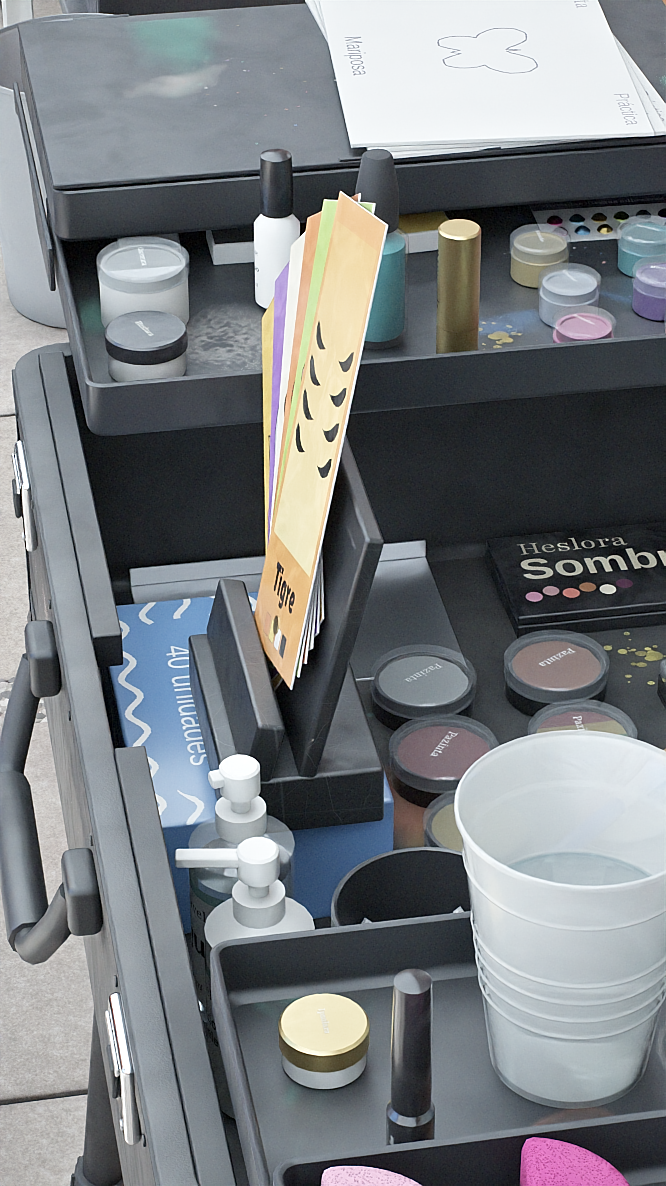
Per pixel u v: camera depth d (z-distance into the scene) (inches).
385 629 55.88
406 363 51.59
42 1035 92.50
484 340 54.04
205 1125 37.18
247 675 46.85
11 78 131.39
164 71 58.69
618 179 56.35
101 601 47.18
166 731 49.28
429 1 60.97
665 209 58.27
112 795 43.05
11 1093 90.30
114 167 54.96
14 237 129.77
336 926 42.62
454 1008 38.74
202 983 46.16
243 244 56.40
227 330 54.37
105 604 47.11
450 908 44.65
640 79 58.10
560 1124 33.90
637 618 55.88
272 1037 38.27
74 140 55.97
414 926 38.81
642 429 57.41
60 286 55.03
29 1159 87.95
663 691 53.73
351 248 45.64
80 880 42.77
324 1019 37.54
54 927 43.45
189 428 51.58
